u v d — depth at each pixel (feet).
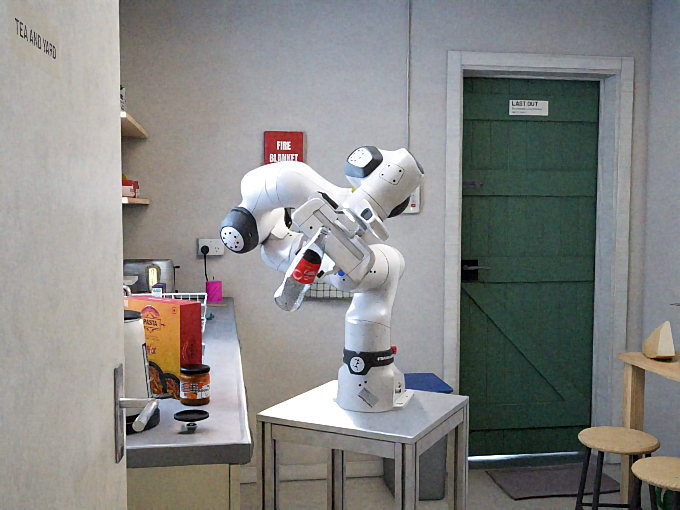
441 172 12.178
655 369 9.213
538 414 13.237
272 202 5.914
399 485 5.255
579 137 13.072
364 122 11.932
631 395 9.906
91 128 3.353
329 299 12.037
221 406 5.336
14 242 2.362
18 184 2.400
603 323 13.019
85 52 3.251
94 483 3.389
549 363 13.212
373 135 11.968
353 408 5.847
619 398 12.874
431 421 5.575
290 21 11.651
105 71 3.632
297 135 11.651
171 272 10.991
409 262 12.197
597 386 13.245
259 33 11.592
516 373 13.186
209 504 4.510
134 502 4.441
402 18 11.914
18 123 2.402
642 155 12.690
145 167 11.466
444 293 12.292
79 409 3.135
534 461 12.998
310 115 11.795
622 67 12.483
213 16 11.470
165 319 5.552
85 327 3.237
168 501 4.471
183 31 11.418
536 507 11.043
